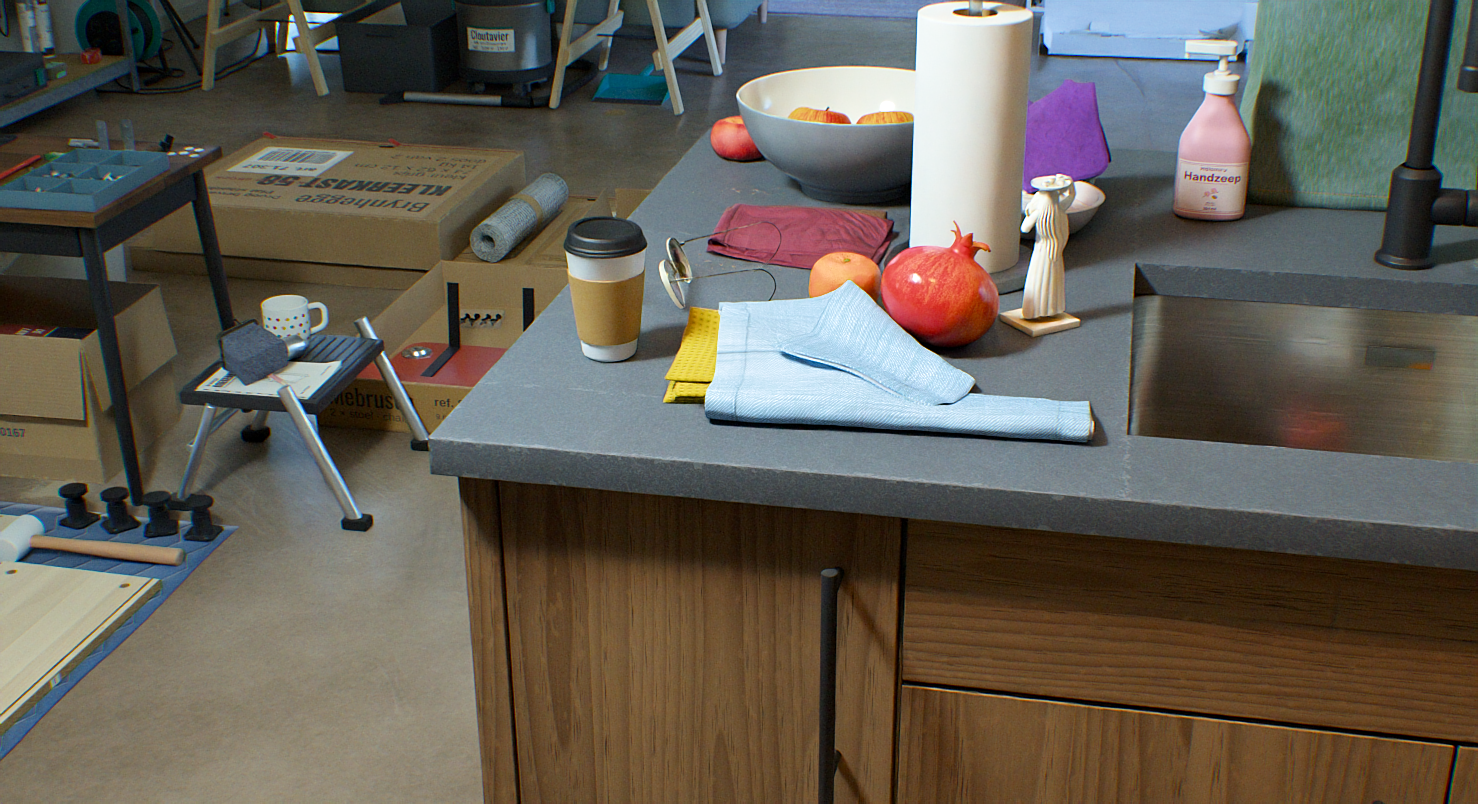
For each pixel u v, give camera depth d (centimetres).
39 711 258.6
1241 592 124.4
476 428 131.4
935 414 129.5
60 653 269.7
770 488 125.8
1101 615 127.4
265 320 324.3
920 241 160.0
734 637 134.3
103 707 260.5
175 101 593.1
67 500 312.1
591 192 497.4
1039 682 130.6
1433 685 124.3
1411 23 172.0
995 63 151.1
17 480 329.8
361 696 263.2
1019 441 129.3
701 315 146.3
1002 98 152.7
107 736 253.7
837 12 725.6
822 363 136.2
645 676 137.5
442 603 288.2
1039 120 177.5
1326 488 122.2
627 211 444.3
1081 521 122.0
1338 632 124.1
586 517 132.8
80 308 348.2
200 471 333.3
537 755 142.8
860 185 178.9
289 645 276.3
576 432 130.8
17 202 300.8
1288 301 164.1
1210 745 129.8
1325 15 173.5
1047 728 132.1
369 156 462.1
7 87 539.4
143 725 256.3
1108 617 127.3
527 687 140.3
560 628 137.3
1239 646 126.1
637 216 178.6
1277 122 178.4
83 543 299.4
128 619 282.5
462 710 259.8
